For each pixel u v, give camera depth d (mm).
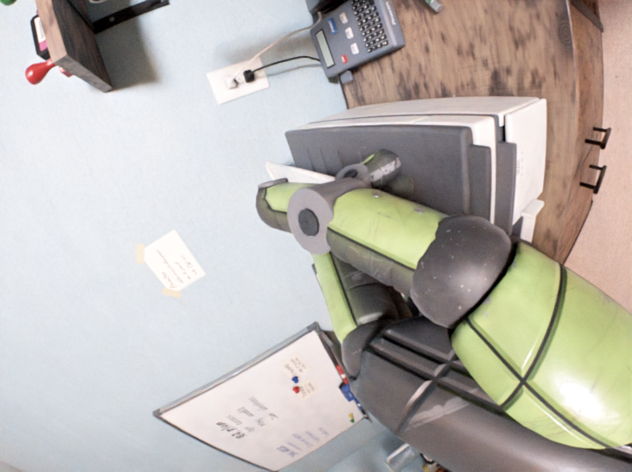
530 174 212
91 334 435
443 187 190
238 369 662
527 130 183
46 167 305
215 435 709
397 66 363
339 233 53
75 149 328
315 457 1160
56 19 130
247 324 639
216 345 613
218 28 378
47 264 350
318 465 1237
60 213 344
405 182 113
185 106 409
